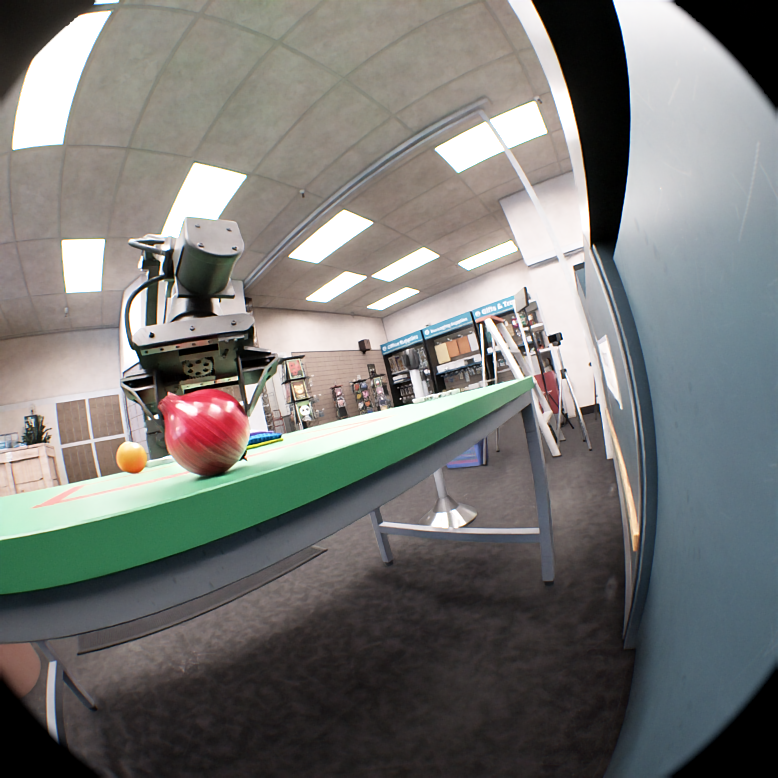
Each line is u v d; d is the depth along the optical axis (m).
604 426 1.615
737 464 0.091
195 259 0.214
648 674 0.162
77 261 1.887
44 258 1.462
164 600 0.120
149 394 0.212
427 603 0.882
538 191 3.036
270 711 0.421
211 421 0.203
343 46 1.039
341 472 0.242
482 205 3.508
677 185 0.089
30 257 1.276
